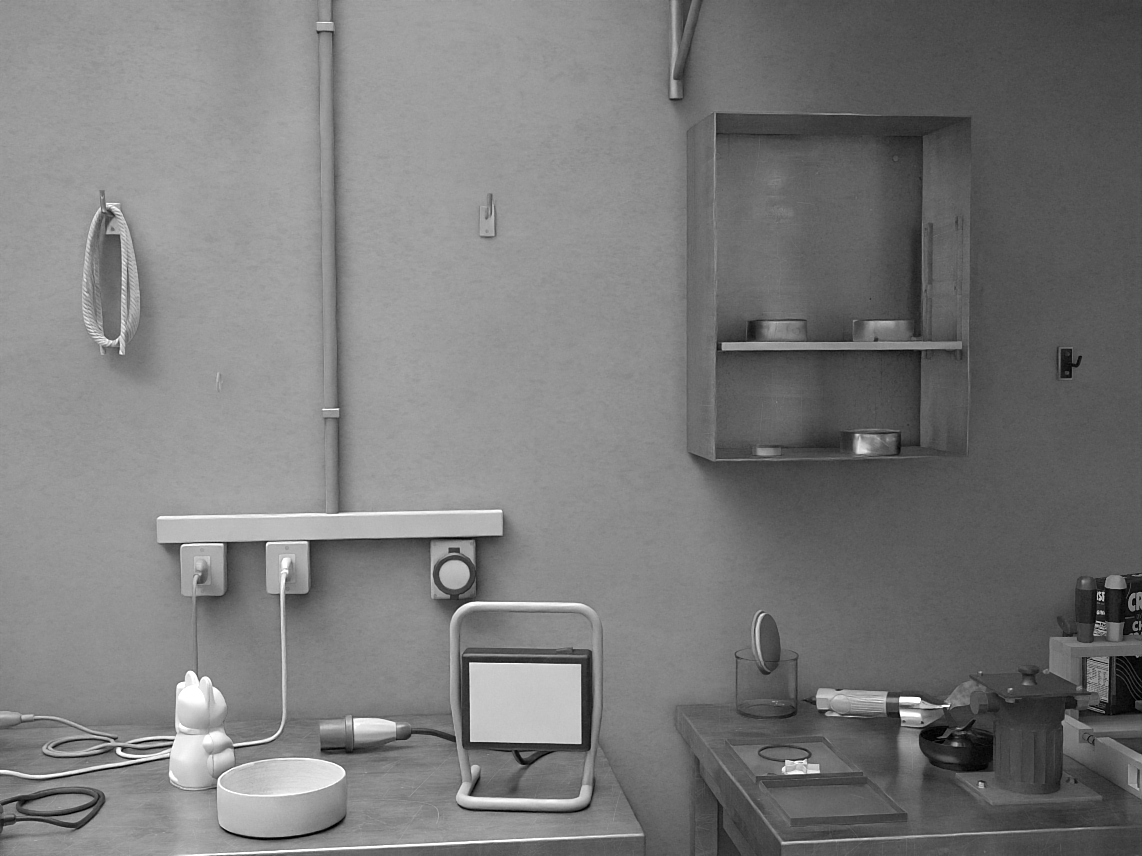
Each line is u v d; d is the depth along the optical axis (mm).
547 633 2296
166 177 2183
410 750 2070
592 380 2281
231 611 2233
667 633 2320
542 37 2239
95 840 1700
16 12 2142
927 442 2318
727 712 2274
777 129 2241
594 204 2265
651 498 2304
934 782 1908
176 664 2228
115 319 2186
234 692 2241
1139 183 2373
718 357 2301
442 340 2248
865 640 2362
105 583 2207
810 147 2300
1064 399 2379
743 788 1886
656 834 2338
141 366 2195
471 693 1854
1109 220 2371
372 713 2269
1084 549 2400
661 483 2305
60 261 2171
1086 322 2377
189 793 1877
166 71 2173
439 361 2250
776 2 2281
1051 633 2402
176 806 1824
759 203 2295
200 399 2208
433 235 2237
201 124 2184
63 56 2154
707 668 2332
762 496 2326
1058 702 1835
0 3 2139
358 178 2218
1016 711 1836
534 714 1848
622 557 2304
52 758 2039
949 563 2372
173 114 2178
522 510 2280
